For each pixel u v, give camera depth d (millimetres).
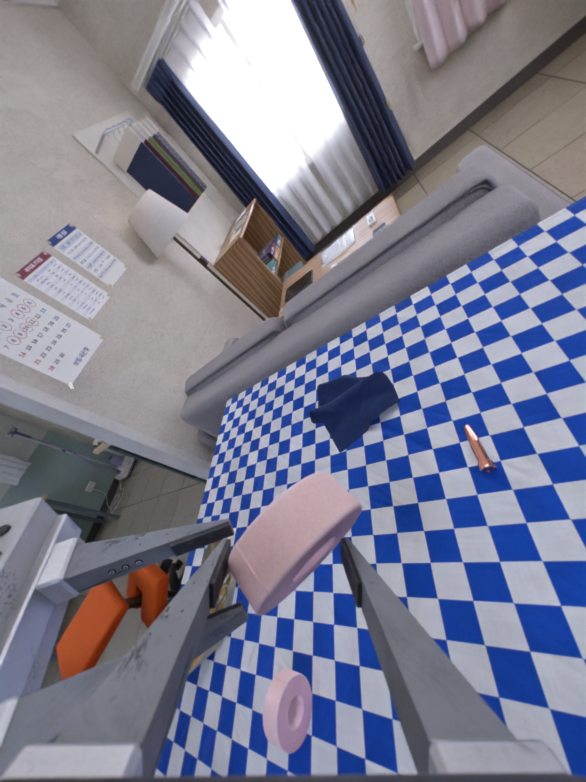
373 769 299
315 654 394
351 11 1819
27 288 1148
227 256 2090
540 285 434
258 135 2210
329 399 624
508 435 365
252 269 2158
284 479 609
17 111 1397
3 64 1432
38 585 130
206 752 432
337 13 1714
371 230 1611
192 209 2214
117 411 1242
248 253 2060
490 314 468
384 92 2093
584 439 314
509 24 1816
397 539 395
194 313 1831
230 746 412
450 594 327
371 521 433
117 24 1929
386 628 83
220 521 148
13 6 1614
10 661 110
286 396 762
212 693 474
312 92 2046
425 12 1693
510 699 261
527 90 1944
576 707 236
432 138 2277
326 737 340
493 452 367
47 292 1200
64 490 3405
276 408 767
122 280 1506
